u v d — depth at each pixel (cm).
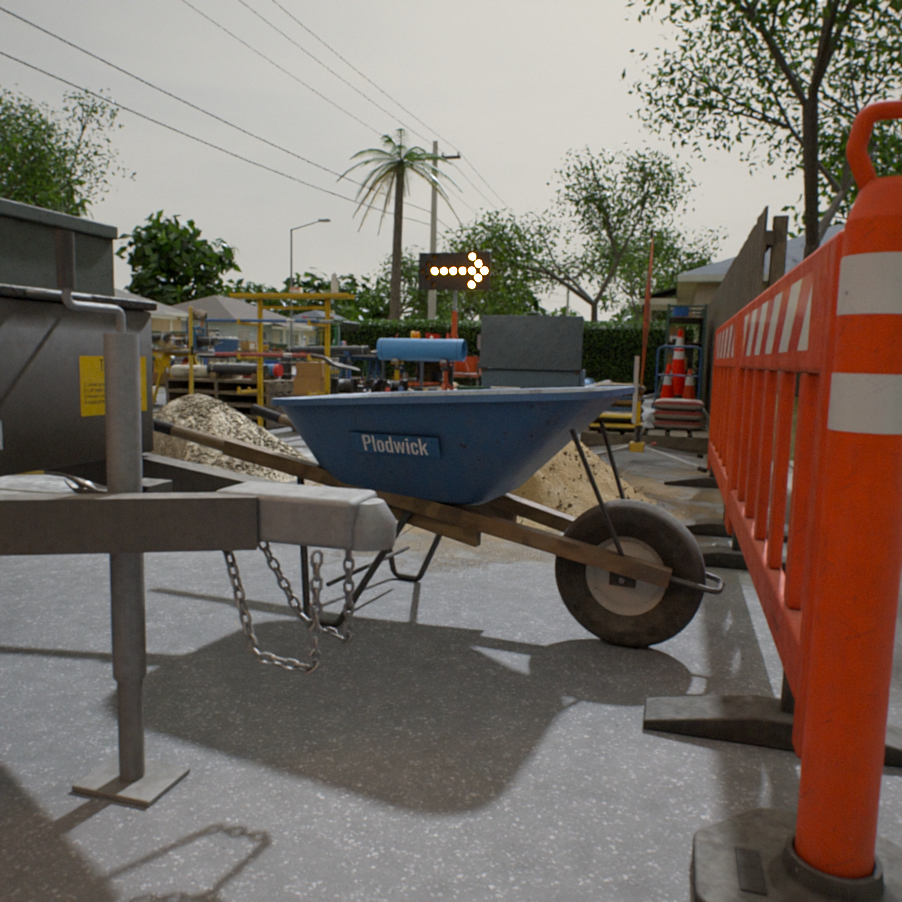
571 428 206.0
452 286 1590.7
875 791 103.4
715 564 294.6
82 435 153.9
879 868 105.9
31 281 202.2
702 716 160.6
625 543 208.1
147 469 170.5
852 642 100.8
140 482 132.4
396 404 198.9
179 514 126.3
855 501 99.3
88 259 221.2
